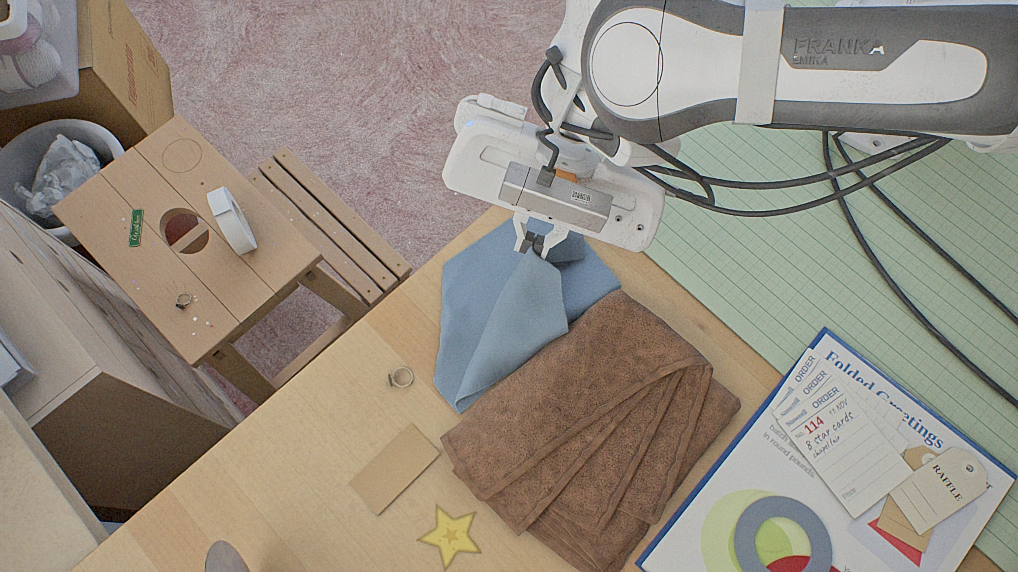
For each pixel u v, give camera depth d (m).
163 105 1.611
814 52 0.374
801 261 0.737
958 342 0.707
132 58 1.482
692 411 0.662
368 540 0.640
